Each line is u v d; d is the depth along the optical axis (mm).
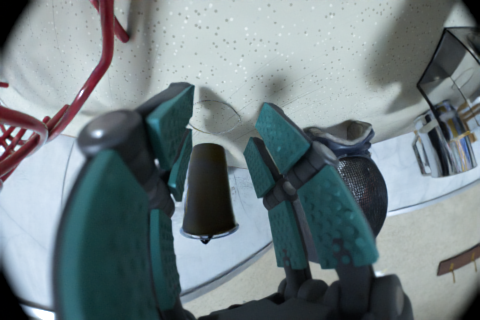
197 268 187
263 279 321
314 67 58
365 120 114
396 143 321
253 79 71
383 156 378
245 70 63
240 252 293
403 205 250
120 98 57
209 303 159
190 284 158
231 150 208
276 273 390
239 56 53
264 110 68
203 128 128
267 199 66
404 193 259
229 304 190
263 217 426
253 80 72
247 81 72
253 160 79
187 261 179
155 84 59
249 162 85
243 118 117
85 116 51
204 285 175
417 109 57
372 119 109
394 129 128
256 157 74
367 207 78
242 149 208
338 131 152
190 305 128
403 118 88
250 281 276
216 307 163
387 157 359
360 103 84
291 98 90
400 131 133
